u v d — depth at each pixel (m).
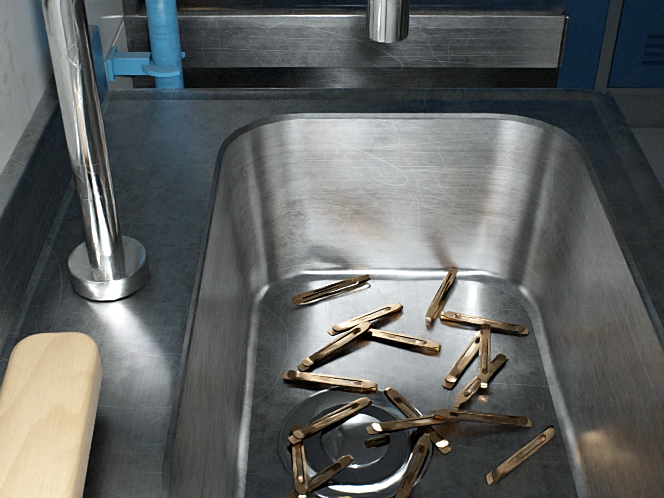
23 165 0.467
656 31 2.119
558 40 0.758
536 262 0.635
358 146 0.620
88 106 0.406
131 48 0.762
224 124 0.598
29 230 0.467
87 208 0.436
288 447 0.539
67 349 0.378
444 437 0.547
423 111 0.612
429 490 0.516
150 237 0.499
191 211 0.519
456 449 0.540
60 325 0.442
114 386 0.409
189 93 0.630
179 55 0.692
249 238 0.625
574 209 0.578
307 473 0.524
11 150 0.479
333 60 0.769
